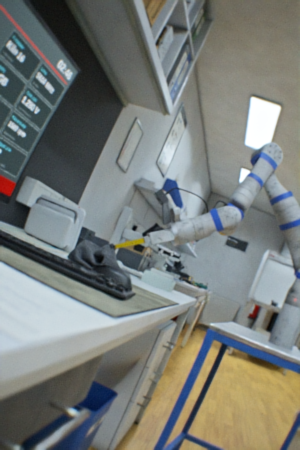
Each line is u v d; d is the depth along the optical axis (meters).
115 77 1.889
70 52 1.456
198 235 1.141
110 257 1.062
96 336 0.385
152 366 1.520
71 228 1.291
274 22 2.247
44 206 1.336
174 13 1.735
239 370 4.387
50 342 0.269
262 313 6.393
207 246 7.458
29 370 0.247
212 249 7.433
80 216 1.320
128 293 0.702
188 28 1.826
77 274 0.667
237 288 7.229
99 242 2.252
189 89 3.402
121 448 1.480
